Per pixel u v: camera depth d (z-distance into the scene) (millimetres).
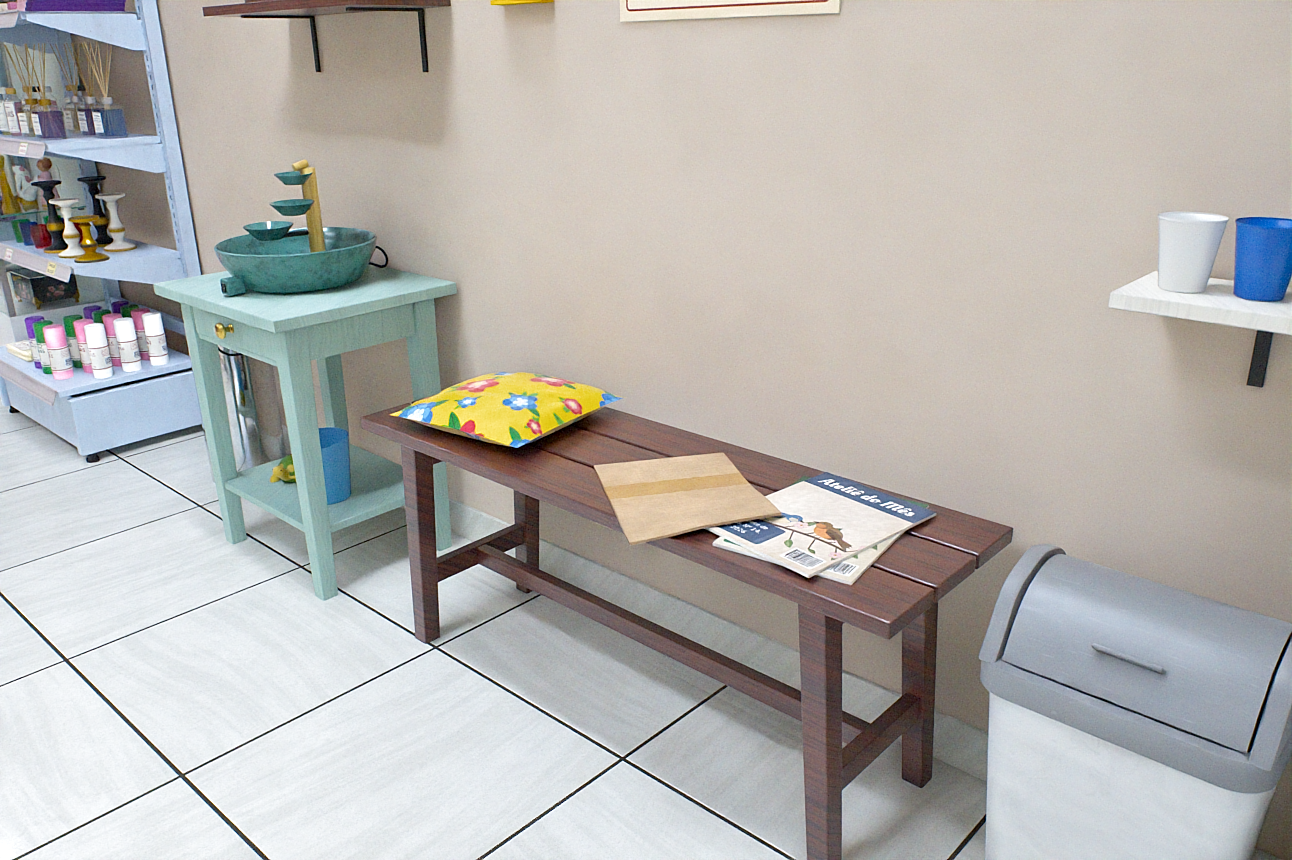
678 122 1660
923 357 1472
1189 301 1079
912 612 1220
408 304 2137
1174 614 1122
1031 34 1251
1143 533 1323
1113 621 1140
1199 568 1286
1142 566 1335
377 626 2049
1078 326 1309
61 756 1678
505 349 2130
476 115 1994
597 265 1877
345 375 2609
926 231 1416
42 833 1511
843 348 1561
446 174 2107
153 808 1559
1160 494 1295
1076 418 1343
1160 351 1248
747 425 1735
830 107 1466
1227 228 1162
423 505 1872
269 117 2524
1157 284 1156
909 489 1549
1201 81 1140
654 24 1640
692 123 1642
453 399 1781
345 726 1745
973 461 1463
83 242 2828
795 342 1620
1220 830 1065
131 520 2536
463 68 1983
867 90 1419
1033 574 1221
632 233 1796
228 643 1997
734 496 1499
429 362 2203
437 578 1955
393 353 2427
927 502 1490
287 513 2179
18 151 2765
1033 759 1194
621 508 1478
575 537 2140
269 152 2569
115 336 2992
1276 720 1015
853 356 1553
